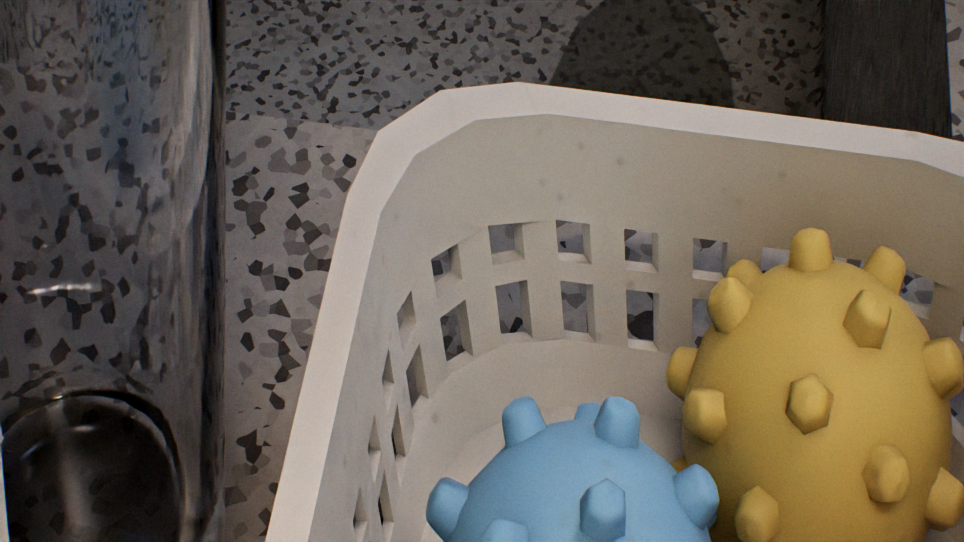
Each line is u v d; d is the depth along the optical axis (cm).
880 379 33.8
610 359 40.1
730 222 38.1
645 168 37.9
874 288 35.1
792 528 34.0
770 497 34.0
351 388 33.8
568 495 31.7
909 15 57.9
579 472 32.0
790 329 34.3
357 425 34.2
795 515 33.9
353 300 34.4
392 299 36.8
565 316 42.8
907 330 34.7
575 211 38.6
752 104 85.7
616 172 38.0
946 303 37.8
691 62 87.5
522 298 39.9
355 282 34.7
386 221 36.1
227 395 41.3
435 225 37.8
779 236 38.1
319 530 31.7
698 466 32.8
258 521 39.2
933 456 34.4
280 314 42.8
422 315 38.2
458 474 39.3
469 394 39.8
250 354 42.1
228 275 43.6
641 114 37.6
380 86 86.4
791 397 33.4
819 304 34.5
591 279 39.3
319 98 85.8
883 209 37.4
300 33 88.7
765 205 37.8
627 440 32.7
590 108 37.7
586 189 38.3
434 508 33.1
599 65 87.4
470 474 39.3
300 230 44.5
